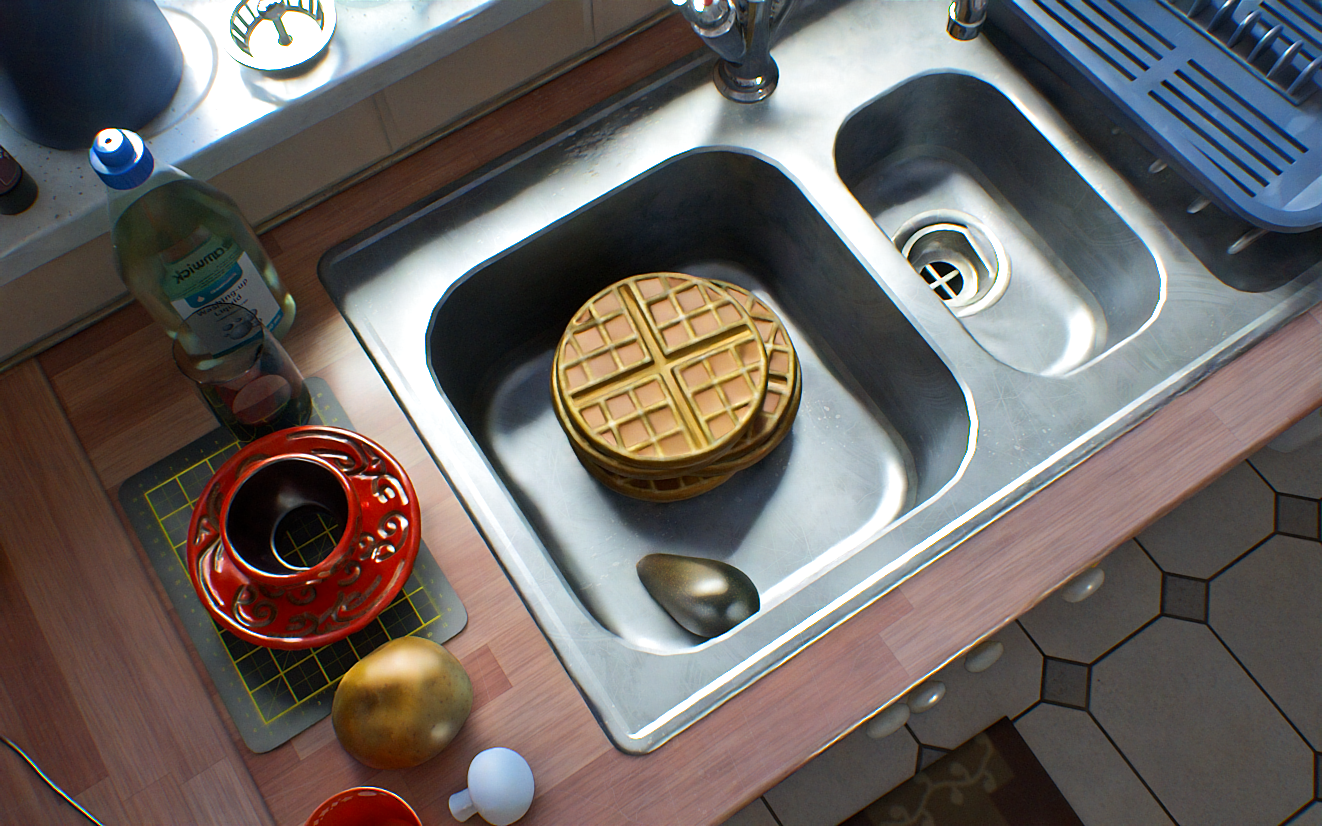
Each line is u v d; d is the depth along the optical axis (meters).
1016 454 0.905
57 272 0.895
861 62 1.043
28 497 0.906
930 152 1.122
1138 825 1.669
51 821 0.818
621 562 1.043
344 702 0.781
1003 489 0.895
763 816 1.680
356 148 0.975
